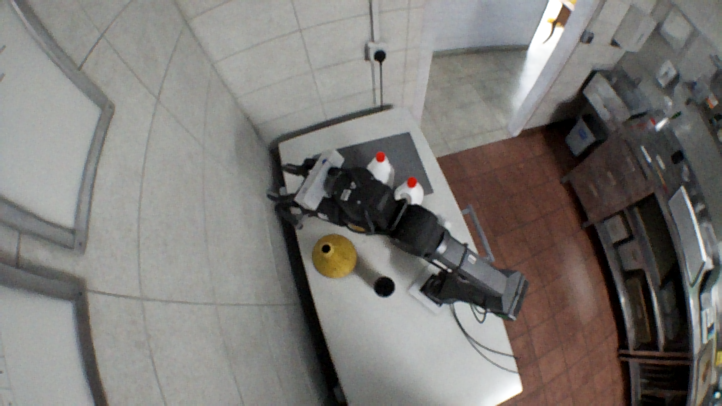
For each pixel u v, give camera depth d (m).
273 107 1.028
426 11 0.786
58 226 0.143
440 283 0.690
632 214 1.174
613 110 1.229
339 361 0.777
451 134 2.067
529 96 1.626
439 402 0.703
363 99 1.166
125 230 0.266
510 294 0.401
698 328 0.518
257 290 0.666
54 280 0.119
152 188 0.351
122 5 0.238
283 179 1.436
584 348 1.377
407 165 1.009
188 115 0.524
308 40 0.783
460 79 2.297
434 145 2.037
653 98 1.007
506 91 2.231
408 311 0.824
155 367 0.228
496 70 2.344
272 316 0.697
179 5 0.467
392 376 0.750
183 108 0.503
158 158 0.383
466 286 0.610
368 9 0.727
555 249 1.680
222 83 0.797
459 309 0.814
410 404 0.709
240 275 0.600
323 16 0.709
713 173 0.596
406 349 0.780
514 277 0.408
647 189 0.976
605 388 1.199
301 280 1.148
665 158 0.929
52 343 0.089
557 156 1.954
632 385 1.018
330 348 0.795
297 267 1.158
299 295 1.035
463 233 0.904
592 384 1.245
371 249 0.905
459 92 2.233
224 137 0.736
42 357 0.068
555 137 2.025
